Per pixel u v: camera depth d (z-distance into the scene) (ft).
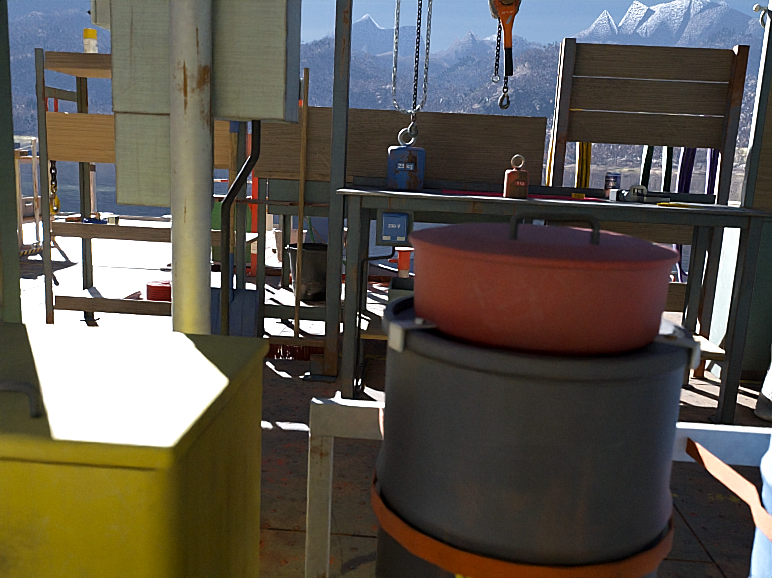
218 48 5.121
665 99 10.246
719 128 10.276
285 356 10.672
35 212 20.125
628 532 2.500
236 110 5.195
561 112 10.205
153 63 5.168
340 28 9.043
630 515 2.503
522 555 2.438
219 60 5.136
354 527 5.980
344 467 7.119
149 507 2.404
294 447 7.541
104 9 5.169
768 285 10.509
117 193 5.362
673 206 8.548
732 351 8.651
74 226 10.962
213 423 2.852
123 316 12.896
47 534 2.443
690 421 8.928
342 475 6.939
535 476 2.398
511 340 2.444
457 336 2.570
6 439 2.363
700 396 9.947
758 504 3.103
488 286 2.441
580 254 2.374
